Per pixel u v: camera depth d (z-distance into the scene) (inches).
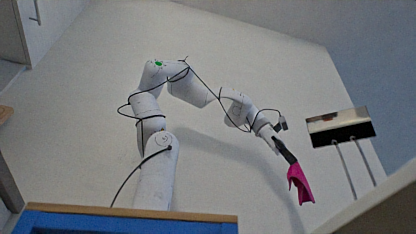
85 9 66.66
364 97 106.47
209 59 66.73
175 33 70.49
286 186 47.14
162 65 37.38
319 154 54.84
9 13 41.32
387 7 81.08
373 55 92.94
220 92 40.77
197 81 59.72
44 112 43.66
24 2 41.84
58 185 36.59
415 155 131.39
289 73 72.73
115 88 51.56
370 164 57.09
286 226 41.94
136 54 60.23
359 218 17.30
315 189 48.46
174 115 51.09
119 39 62.22
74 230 18.57
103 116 46.40
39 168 37.40
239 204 42.29
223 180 44.44
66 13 57.44
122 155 42.39
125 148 43.38
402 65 95.35
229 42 74.99
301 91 68.48
